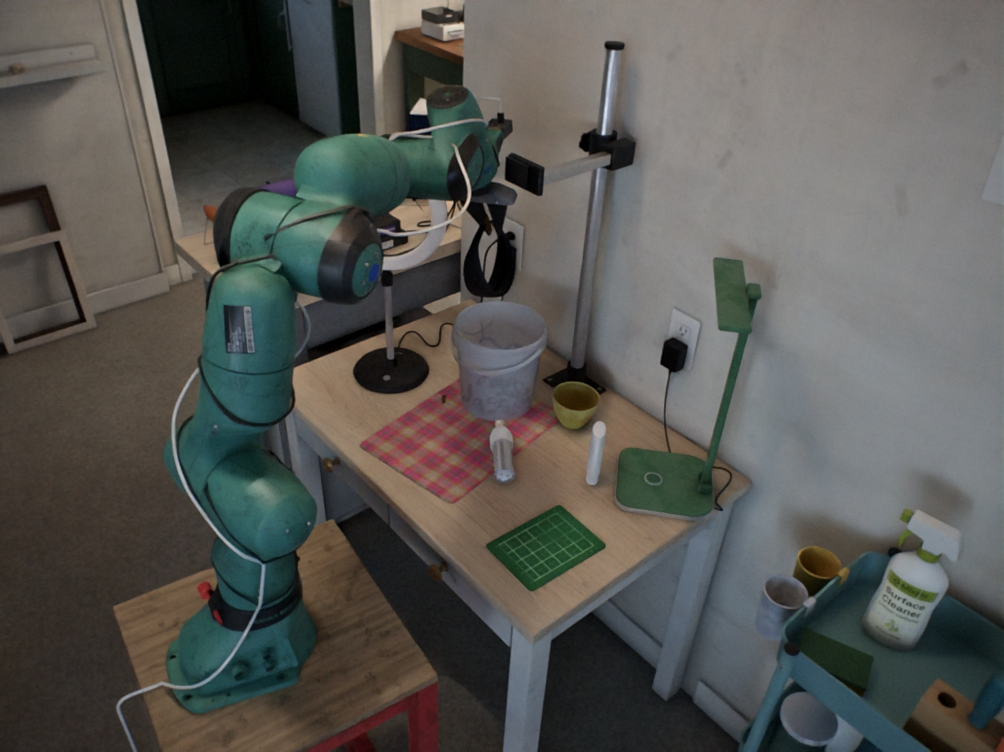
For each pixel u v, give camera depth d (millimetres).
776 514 1657
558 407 1735
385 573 2394
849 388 1421
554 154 1764
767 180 1394
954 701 1175
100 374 3104
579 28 1584
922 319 1277
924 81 1148
